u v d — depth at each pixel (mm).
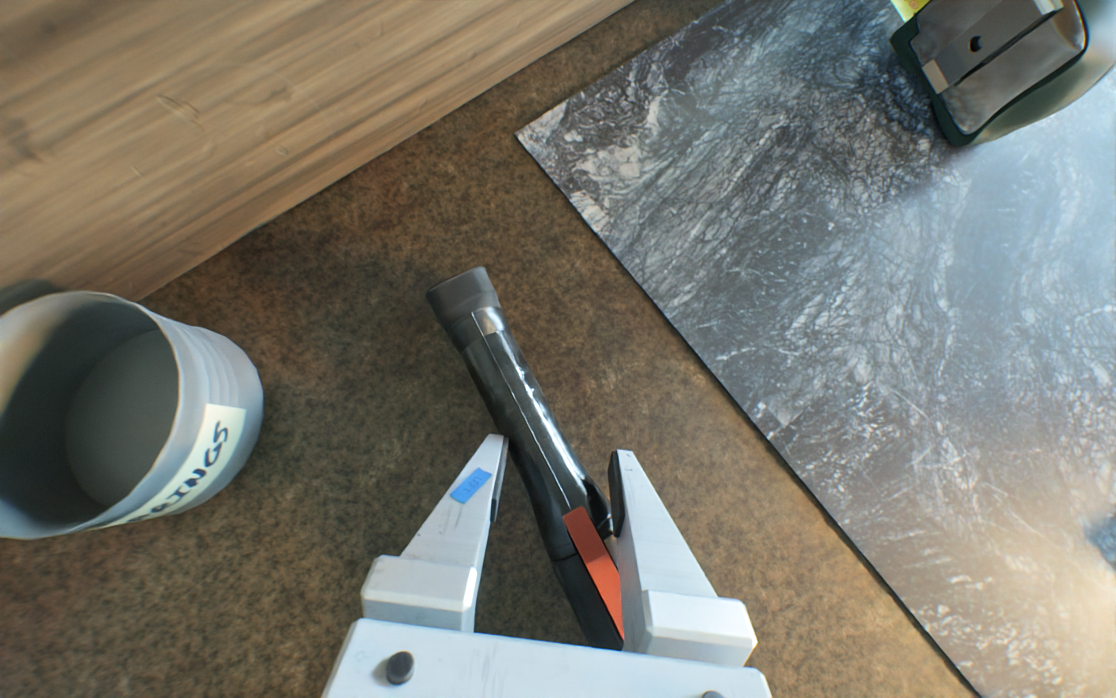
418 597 112
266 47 161
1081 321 222
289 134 195
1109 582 195
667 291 223
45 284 182
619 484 166
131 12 131
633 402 212
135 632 188
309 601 191
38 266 175
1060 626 191
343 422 208
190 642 187
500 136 243
